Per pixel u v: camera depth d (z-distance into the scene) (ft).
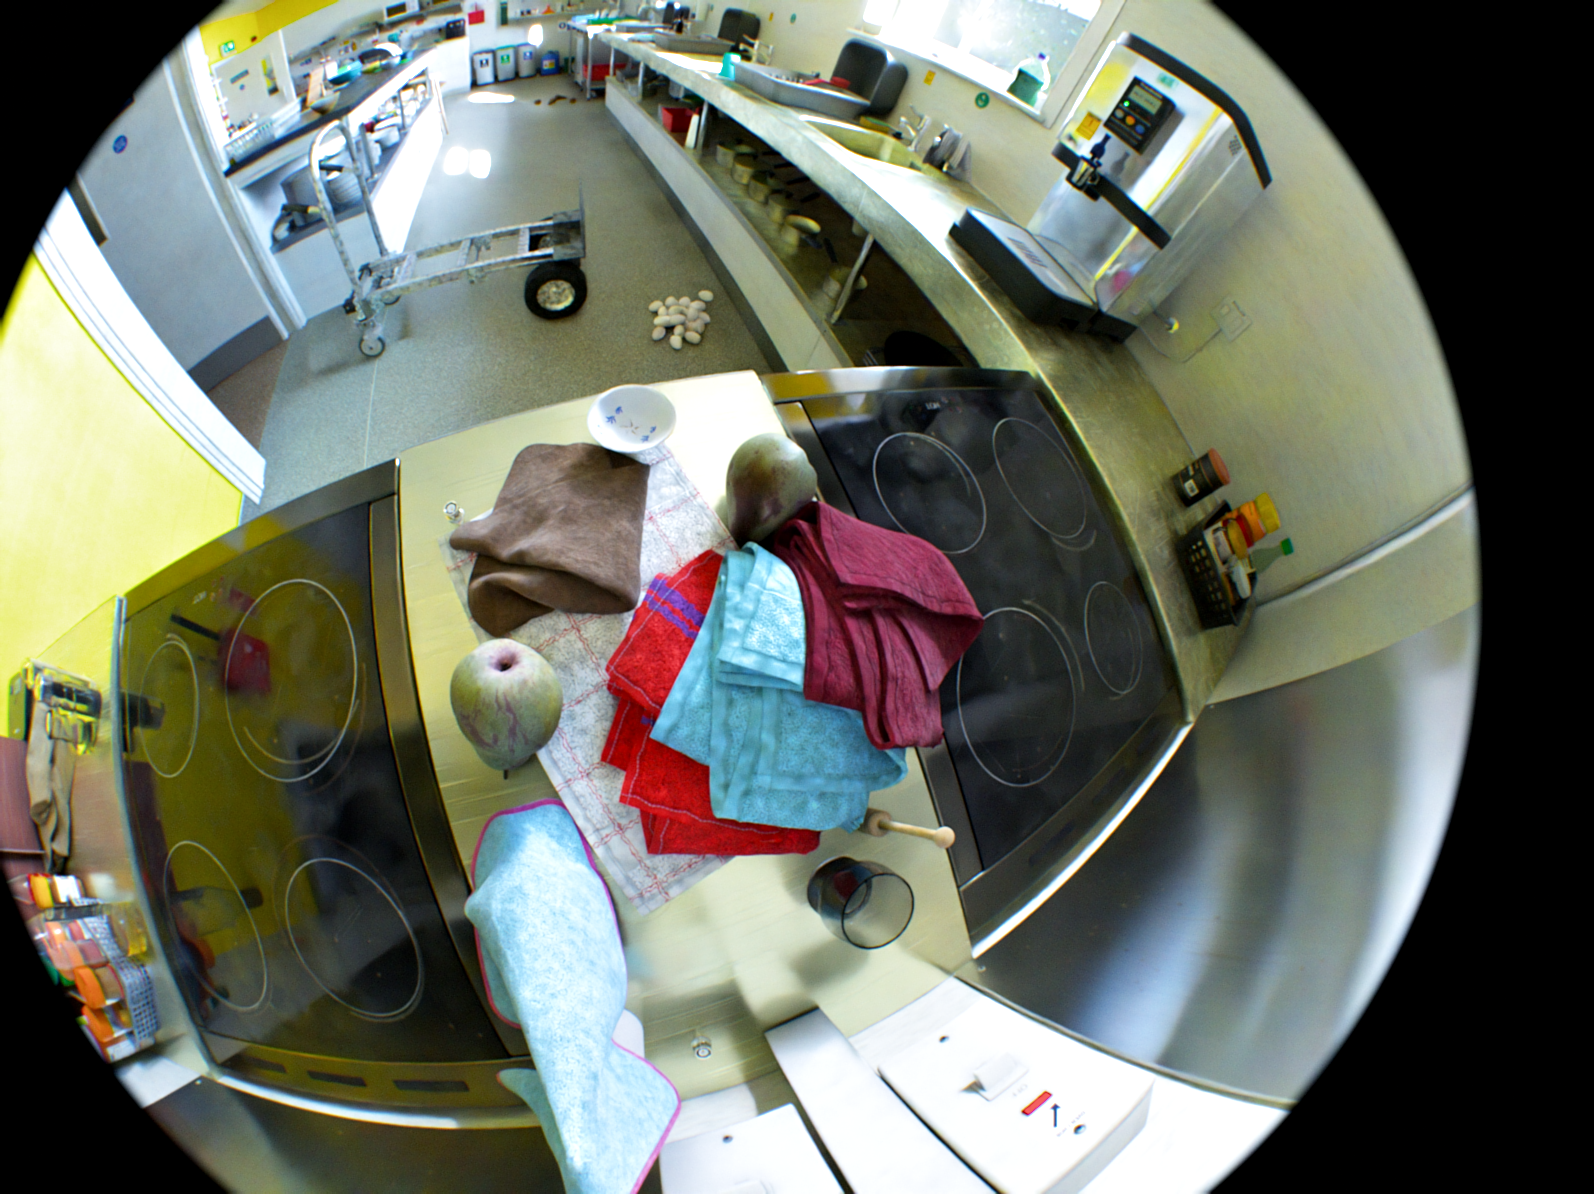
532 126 7.985
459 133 7.705
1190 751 1.178
